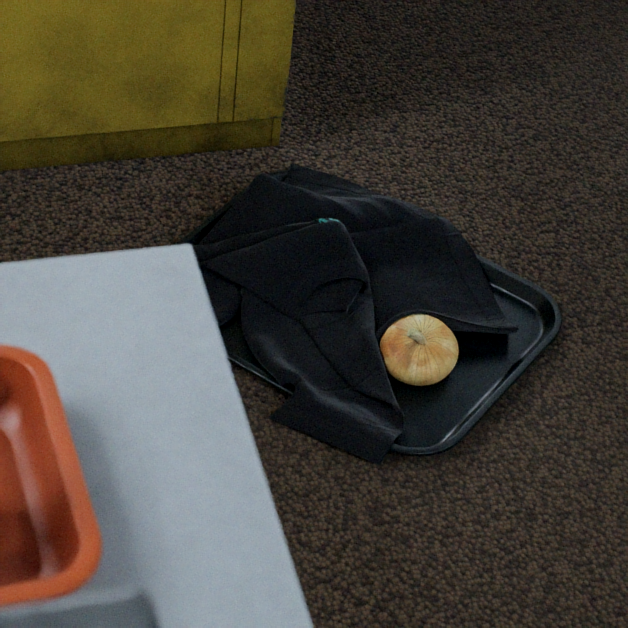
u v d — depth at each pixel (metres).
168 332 0.767
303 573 1.813
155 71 2.172
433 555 1.846
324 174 2.252
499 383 2.035
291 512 1.871
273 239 2.083
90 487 0.699
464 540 1.864
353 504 1.887
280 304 2.071
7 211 2.185
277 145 2.330
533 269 2.193
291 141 2.339
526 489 1.925
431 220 2.185
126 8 2.099
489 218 2.258
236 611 0.661
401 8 2.595
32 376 0.708
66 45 2.113
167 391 0.741
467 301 2.129
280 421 1.955
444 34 2.555
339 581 1.810
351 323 2.064
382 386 1.982
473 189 2.299
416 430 1.972
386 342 2.014
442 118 2.406
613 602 1.821
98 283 0.786
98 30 2.110
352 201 2.174
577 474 1.948
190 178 2.264
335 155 2.325
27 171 2.245
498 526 1.883
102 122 2.205
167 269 0.797
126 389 0.740
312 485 1.902
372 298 2.118
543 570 1.844
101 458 0.711
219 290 2.085
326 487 1.901
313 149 2.330
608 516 1.907
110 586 0.664
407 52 2.513
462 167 2.330
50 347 0.754
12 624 0.364
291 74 2.449
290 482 1.902
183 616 0.657
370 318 2.059
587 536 1.883
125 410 0.731
